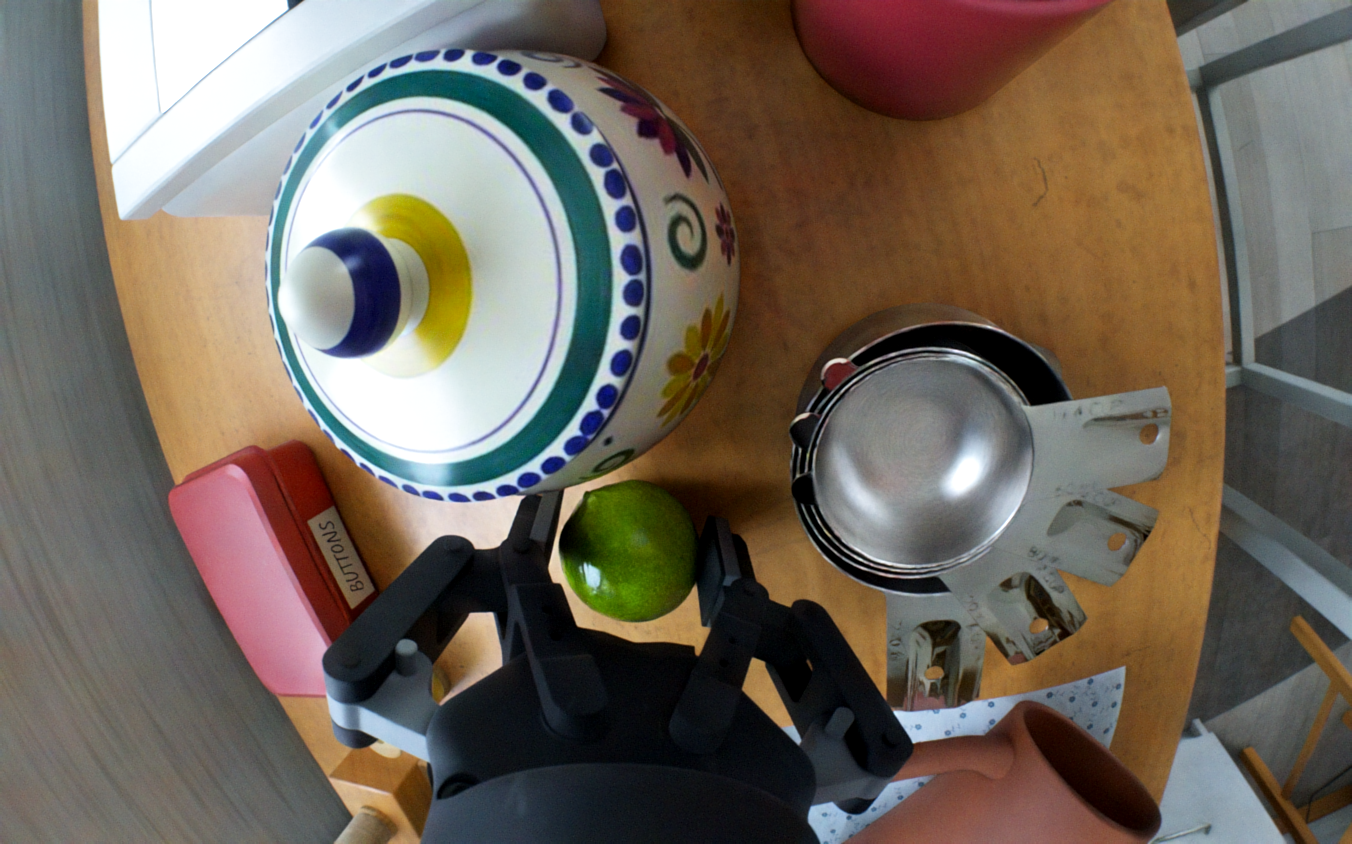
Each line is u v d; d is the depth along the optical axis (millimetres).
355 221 105
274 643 241
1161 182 155
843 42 129
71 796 246
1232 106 652
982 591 151
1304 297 691
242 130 134
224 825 360
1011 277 176
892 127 173
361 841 248
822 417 145
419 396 113
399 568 264
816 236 187
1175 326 165
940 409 163
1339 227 638
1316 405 451
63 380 328
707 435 213
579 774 74
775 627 159
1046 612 149
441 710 103
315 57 118
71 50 321
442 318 106
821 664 141
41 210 311
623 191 101
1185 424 172
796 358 199
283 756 449
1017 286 176
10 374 283
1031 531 141
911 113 160
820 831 256
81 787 257
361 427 121
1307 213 654
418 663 117
